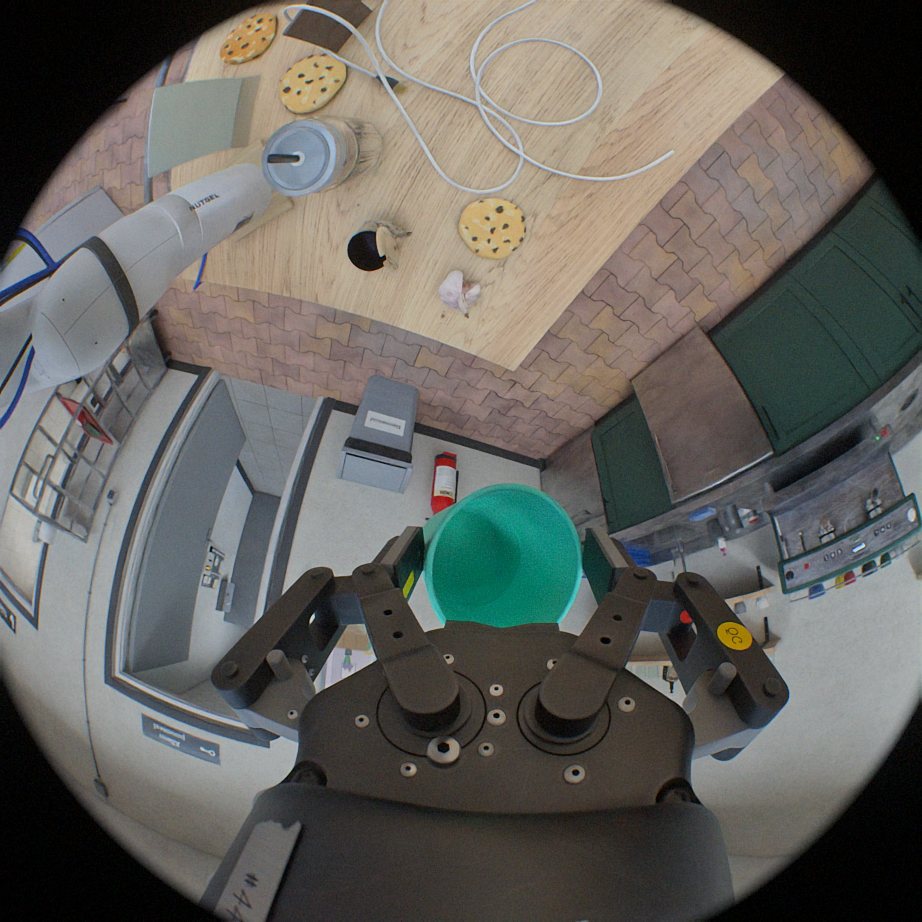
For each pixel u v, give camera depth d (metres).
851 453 0.451
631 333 1.319
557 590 0.139
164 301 0.988
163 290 0.138
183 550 1.408
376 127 0.172
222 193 0.145
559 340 1.425
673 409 1.257
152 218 0.087
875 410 0.336
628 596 0.075
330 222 0.277
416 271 0.354
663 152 0.160
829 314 0.472
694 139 0.126
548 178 0.229
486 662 0.059
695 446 1.110
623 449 1.618
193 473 1.476
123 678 0.568
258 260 0.304
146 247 0.095
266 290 0.353
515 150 0.199
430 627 1.530
